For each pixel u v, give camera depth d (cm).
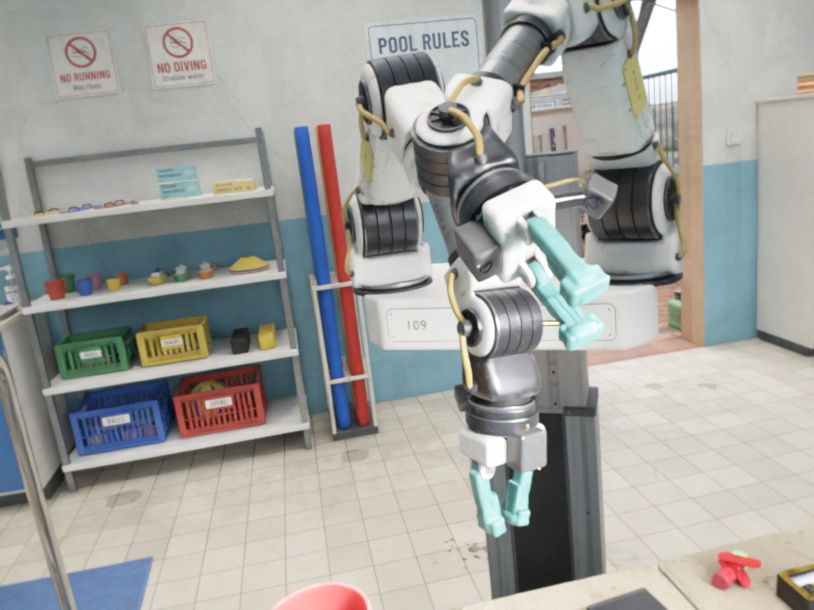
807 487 238.2
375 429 326.0
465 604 199.7
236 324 343.2
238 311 342.0
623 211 84.0
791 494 235.3
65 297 295.1
